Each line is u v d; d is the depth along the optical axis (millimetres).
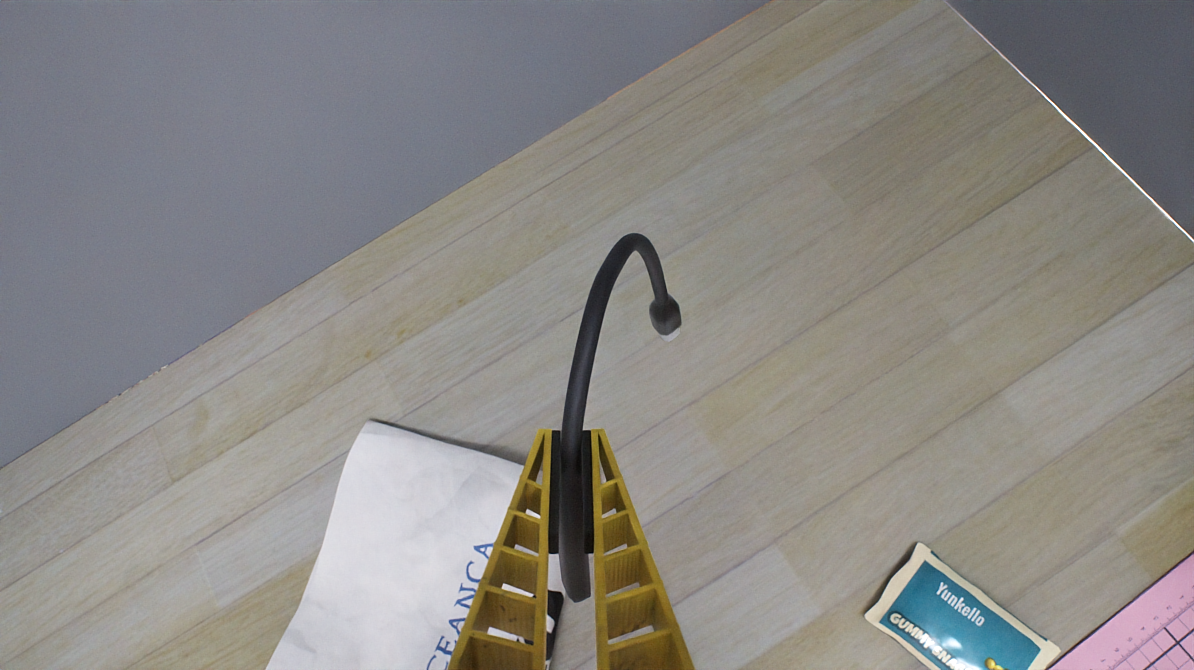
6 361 499
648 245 212
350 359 571
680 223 568
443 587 497
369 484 523
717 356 531
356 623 505
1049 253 520
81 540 555
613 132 602
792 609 471
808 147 573
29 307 473
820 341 524
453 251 588
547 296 564
